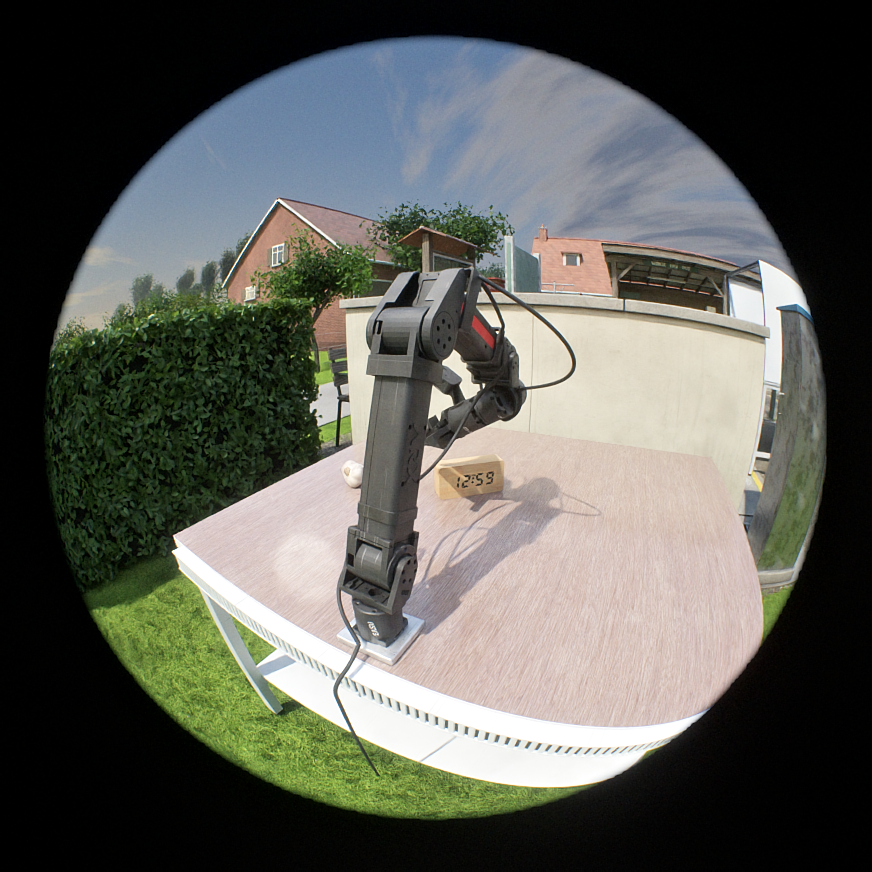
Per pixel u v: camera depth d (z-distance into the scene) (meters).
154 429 1.518
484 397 0.646
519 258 1.622
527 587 0.543
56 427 0.887
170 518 1.614
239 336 1.973
